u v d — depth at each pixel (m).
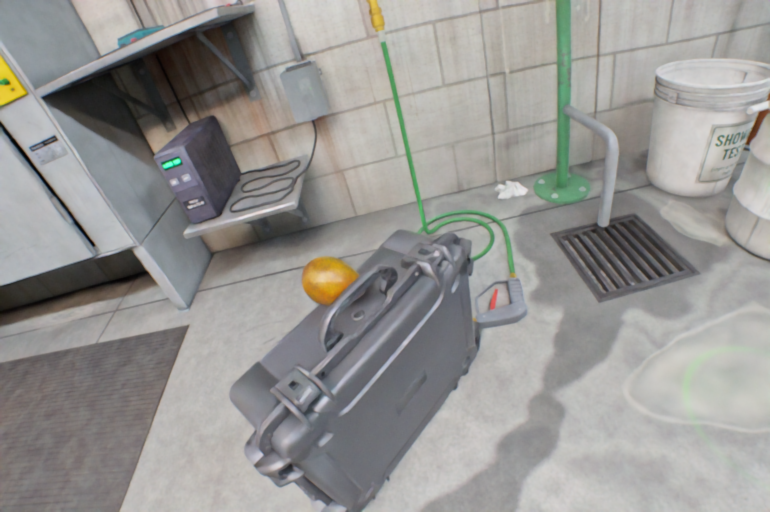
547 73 1.107
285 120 1.157
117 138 0.993
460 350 0.691
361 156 1.254
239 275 1.290
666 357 0.670
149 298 1.323
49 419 0.930
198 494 0.682
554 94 1.150
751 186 0.745
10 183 0.832
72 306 1.437
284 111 1.139
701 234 0.894
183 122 1.127
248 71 1.048
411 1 0.965
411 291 0.541
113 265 1.461
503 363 0.774
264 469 0.393
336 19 0.983
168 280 1.124
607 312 0.798
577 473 0.560
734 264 0.789
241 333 1.050
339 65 1.065
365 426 0.503
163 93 1.062
